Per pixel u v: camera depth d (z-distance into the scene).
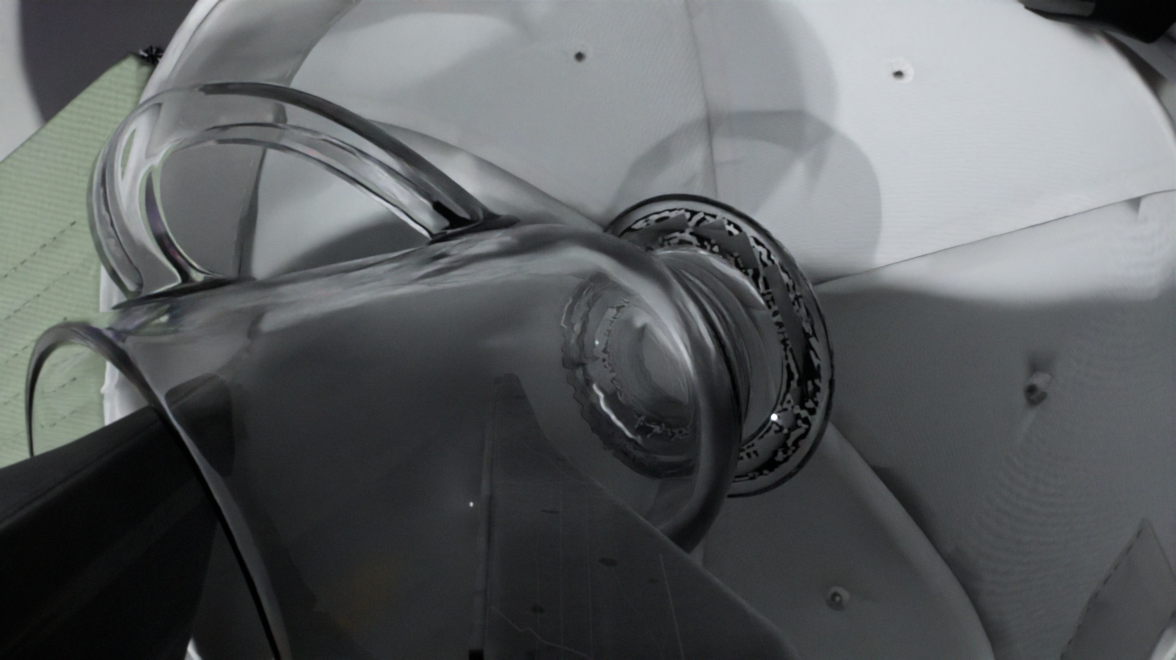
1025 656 0.180
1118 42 0.225
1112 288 0.180
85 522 0.095
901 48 0.184
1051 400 0.194
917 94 0.192
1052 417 0.193
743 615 0.067
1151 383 0.170
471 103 0.216
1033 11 0.121
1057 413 0.192
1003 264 0.199
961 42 0.175
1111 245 0.178
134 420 0.110
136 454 0.105
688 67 0.209
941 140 0.196
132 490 0.104
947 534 0.210
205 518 0.123
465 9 0.193
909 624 0.211
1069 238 0.186
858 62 0.192
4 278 0.166
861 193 0.213
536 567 0.074
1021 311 0.198
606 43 0.208
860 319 0.224
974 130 0.190
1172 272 0.164
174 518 0.114
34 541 0.087
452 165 0.223
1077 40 0.149
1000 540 0.199
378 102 0.202
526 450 0.100
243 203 0.182
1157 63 0.117
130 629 0.104
